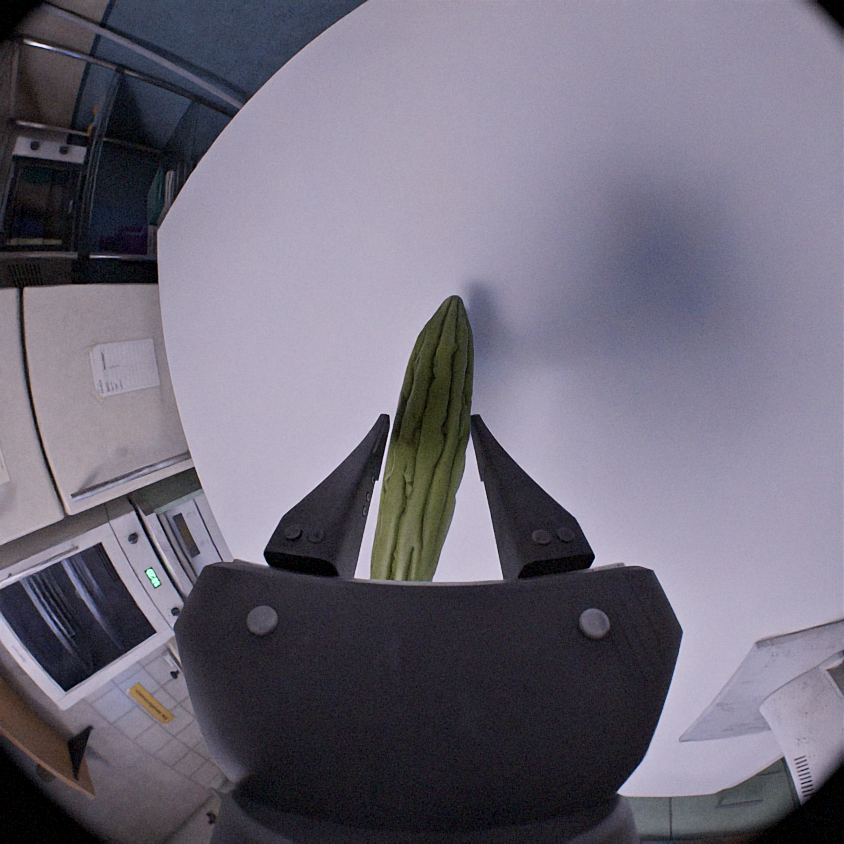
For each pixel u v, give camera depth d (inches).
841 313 2.83
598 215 5.60
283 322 11.00
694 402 5.49
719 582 5.52
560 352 6.85
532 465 7.79
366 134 7.59
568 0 3.44
